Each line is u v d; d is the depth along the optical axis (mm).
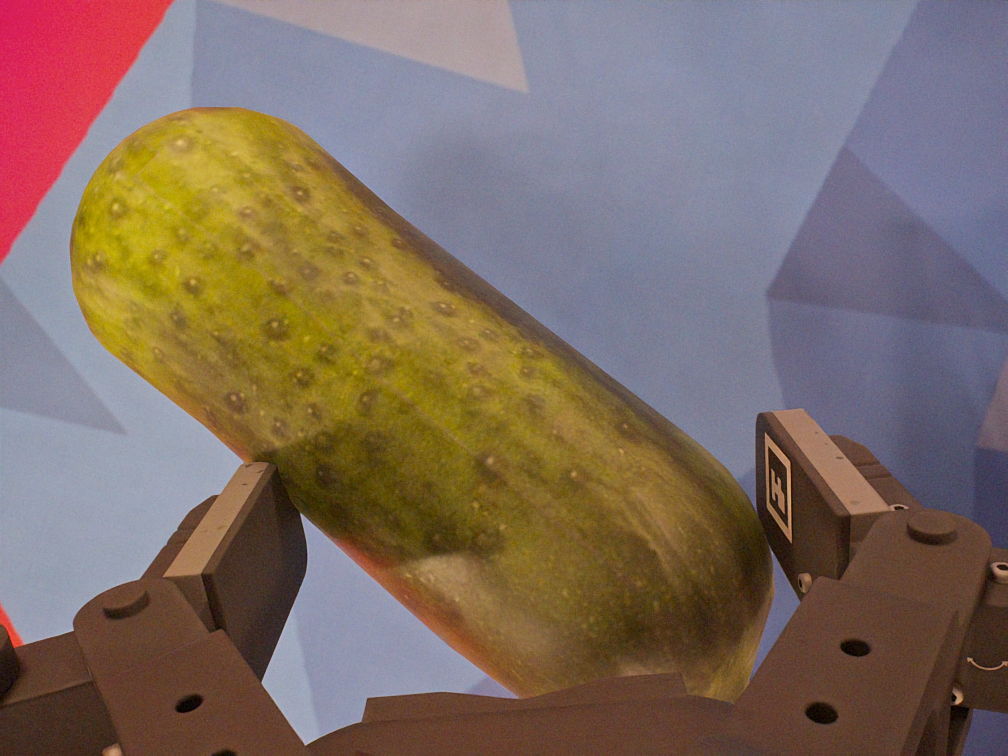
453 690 446
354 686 448
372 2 459
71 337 459
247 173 139
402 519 127
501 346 133
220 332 134
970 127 446
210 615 109
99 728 98
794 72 450
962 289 443
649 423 136
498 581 122
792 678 69
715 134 450
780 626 441
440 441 125
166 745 70
